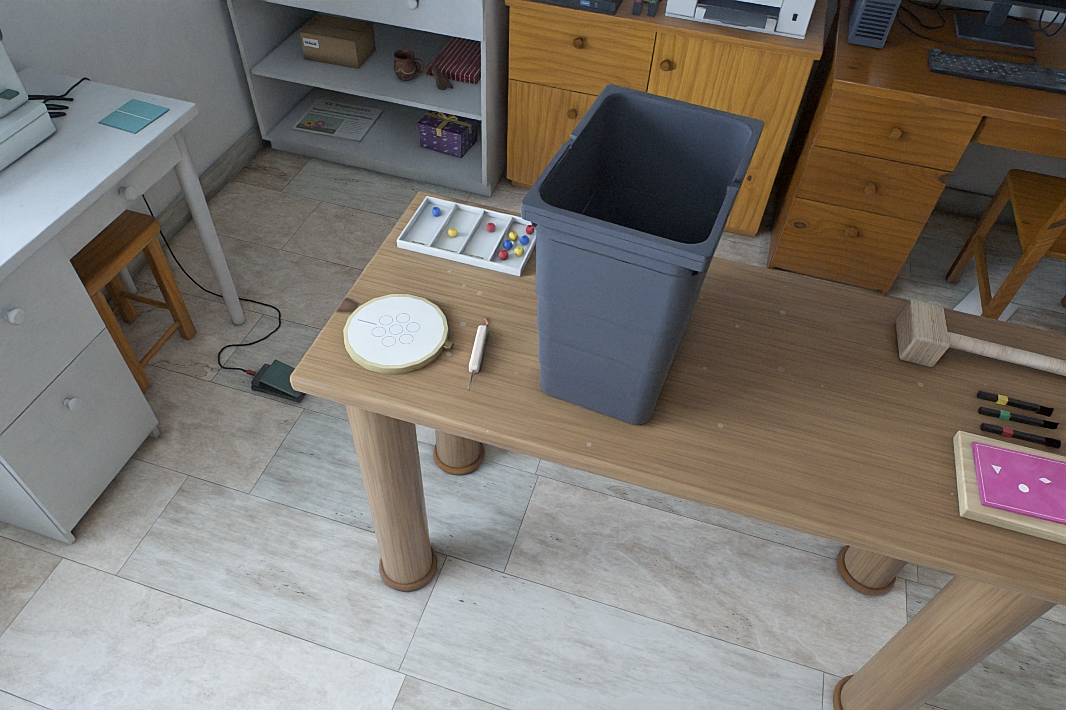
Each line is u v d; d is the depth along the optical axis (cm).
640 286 95.6
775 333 133.6
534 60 247.6
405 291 137.0
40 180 162.7
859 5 217.0
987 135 209.2
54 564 183.1
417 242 145.6
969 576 106.2
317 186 289.2
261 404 218.2
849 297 140.7
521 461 208.7
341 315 132.2
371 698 165.5
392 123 304.9
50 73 192.7
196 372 225.2
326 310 244.8
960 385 127.1
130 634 172.6
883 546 107.2
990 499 109.1
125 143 173.3
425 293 136.8
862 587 185.0
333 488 200.5
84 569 182.6
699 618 180.7
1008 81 208.6
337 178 293.1
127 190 171.8
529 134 268.3
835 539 109.3
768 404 122.7
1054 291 265.7
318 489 200.1
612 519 197.7
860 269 249.8
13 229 151.6
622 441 116.5
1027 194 226.5
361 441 138.3
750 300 139.1
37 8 195.3
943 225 288.8
